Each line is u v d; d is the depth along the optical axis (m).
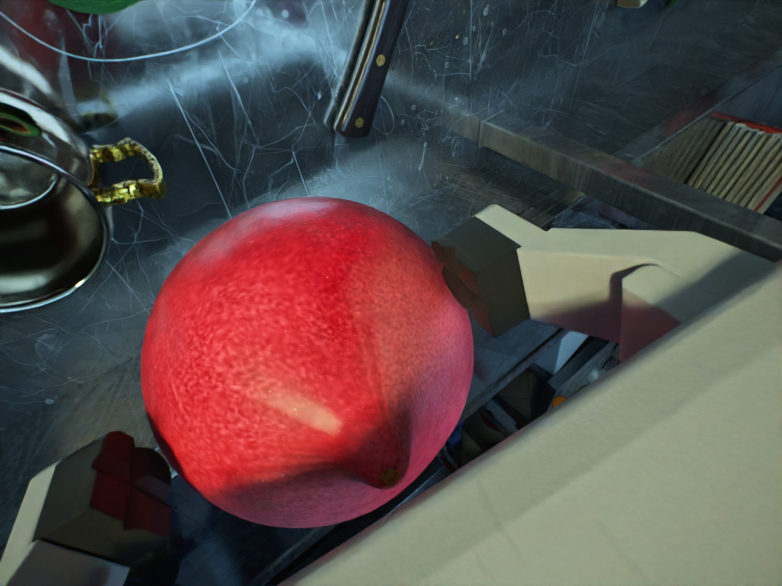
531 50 0.419
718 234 0.304
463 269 0.071
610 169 0.354
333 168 0.355
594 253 0.059
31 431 0.306
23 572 0.058
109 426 0.301
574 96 0.515
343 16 0.285
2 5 0.189
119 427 0.300
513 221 0.073
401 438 0.067
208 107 0.266
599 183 0.362
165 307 0.081
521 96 0.452
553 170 0.395
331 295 0.074
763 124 0.592
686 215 0.315
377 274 0.079
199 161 0.283
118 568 0.070
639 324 0.054
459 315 0.092
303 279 0.074
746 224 0.293
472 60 0.379
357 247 0.080
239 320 0.071
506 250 0.068
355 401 0.069
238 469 0.072
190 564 0.355
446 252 0.076
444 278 0.088
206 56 0.249
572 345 1.816
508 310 0.075
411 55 0.336
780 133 0.551
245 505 0.078
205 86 0.258
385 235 0.086
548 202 0.412
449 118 0.405
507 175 0.454
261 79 0.276
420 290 0.083
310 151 0.332
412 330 0.079
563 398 1.861
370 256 0.080
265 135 0.301
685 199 0.318
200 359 0.072
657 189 0.330
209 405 0.071
